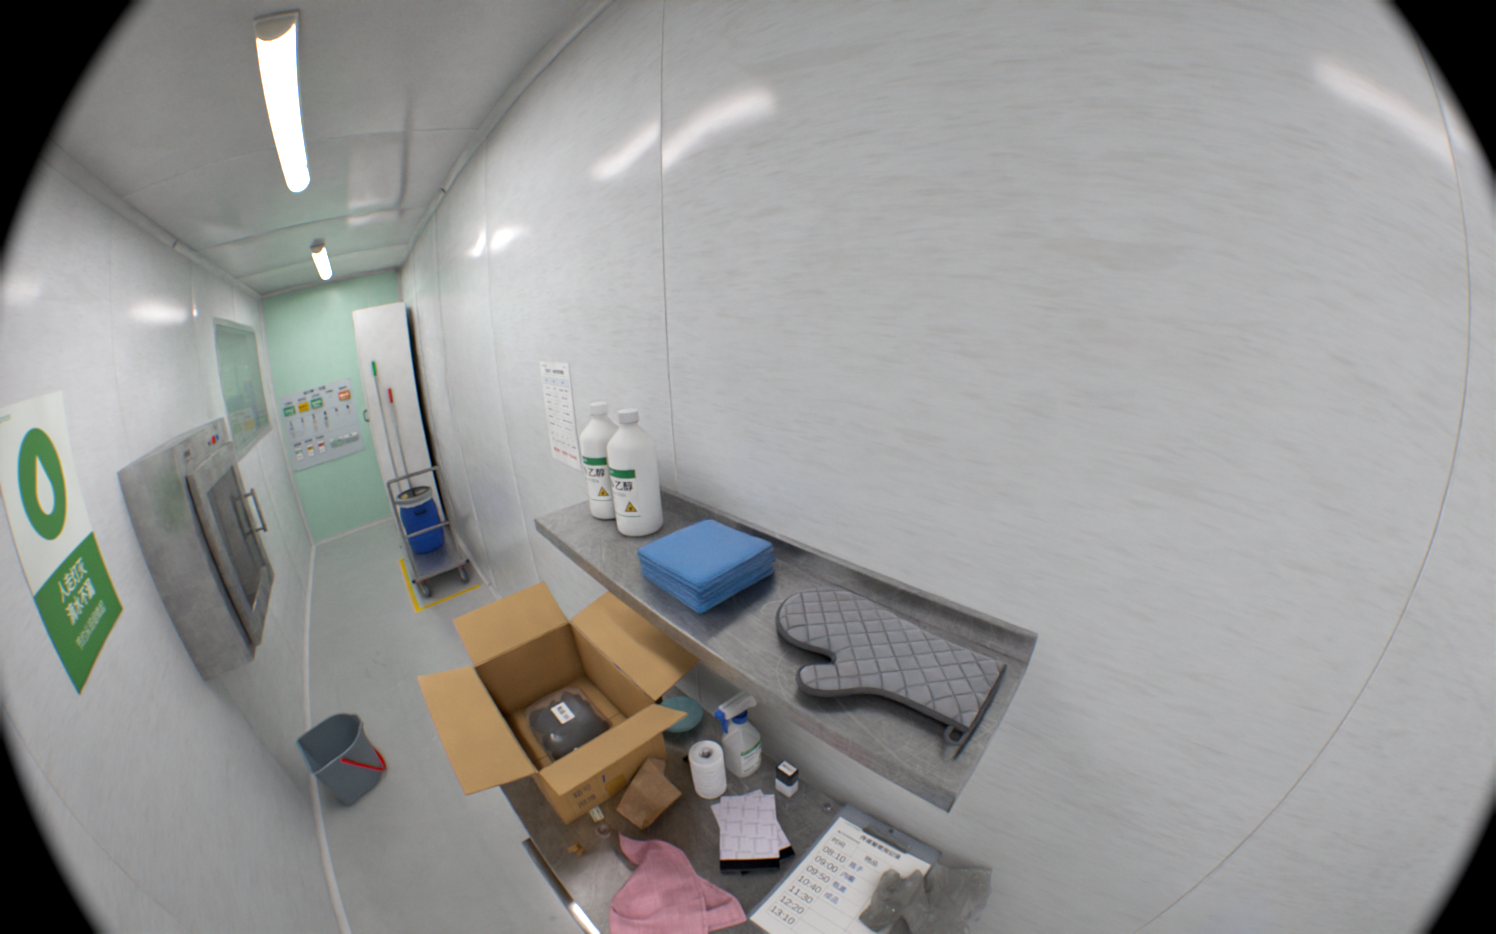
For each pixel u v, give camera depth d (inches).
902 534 23.98
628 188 30.99
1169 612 15.02
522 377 55.66
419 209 77.01
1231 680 13.01
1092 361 15.24
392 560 127.79
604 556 30.77
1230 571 12.76
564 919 42.67
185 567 28.06
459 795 58.16
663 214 29.22
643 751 35.10
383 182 55.01
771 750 39.52
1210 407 12.29
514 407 60.90
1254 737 12.03
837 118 18.80
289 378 114.52
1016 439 18.45
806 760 36.20
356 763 51.66
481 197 54.23
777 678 20.40
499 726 30.66
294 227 56.03
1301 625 10.35
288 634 73.70
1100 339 14.75
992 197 15.72
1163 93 9.11
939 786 14.49
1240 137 7.72
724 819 31.36
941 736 16.68
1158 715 15.84
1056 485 17.70
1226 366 11.42
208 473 34.13
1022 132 13.73
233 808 23.28
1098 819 18.72
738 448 30.80
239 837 21.16
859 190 19.60
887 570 25.29
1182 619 14.61
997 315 17.41
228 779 25.48
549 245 41.94
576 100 32.55
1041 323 16.23
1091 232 13.56
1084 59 10.54
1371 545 7.54
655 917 23.05
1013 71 12.70
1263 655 11.80
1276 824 10.38
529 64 34.57
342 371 130.79
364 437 143.77
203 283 46.01
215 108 13.11
